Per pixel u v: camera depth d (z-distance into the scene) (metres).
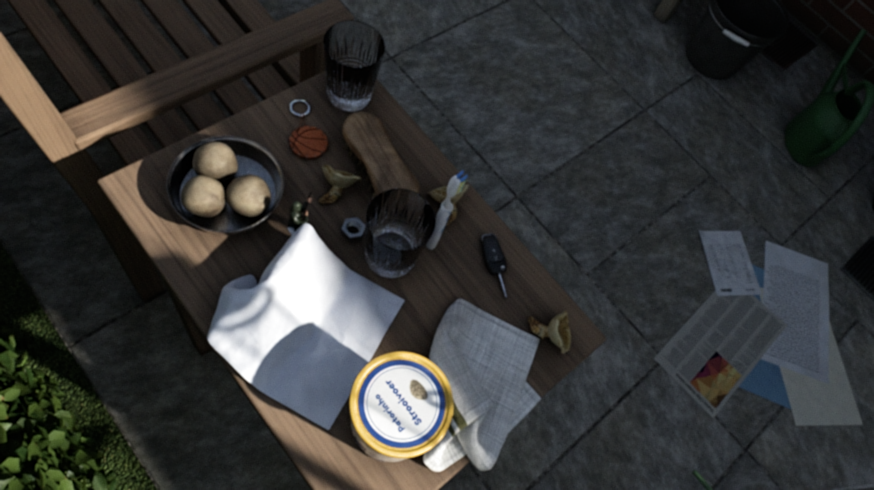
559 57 2.162
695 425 1.672
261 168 0.919
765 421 1.716
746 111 2.223
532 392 0.860
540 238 1.832
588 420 1.621
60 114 0.975
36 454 1.015
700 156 2.089
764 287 1.906
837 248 2.030
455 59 2.068
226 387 1.487
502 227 0.968
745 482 1.630
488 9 2.200
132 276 1.405
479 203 0.979
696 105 2.188
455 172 0.996
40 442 1.038
